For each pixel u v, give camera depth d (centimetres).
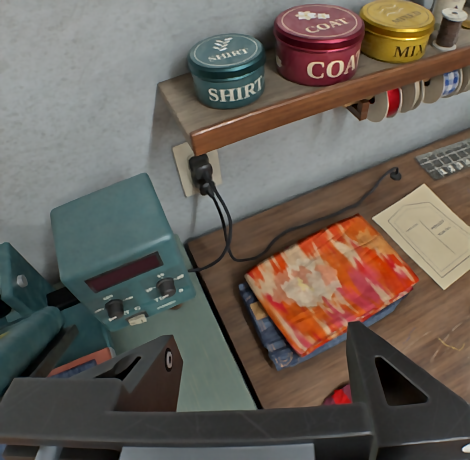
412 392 10.2
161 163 57.8
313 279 59.8
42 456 7.6
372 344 11.5
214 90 40.2
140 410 9.5
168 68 46.4
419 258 65.8
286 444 7.0
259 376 56.6
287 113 41.4
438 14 48.6
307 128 65.5
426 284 62.8
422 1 53.8
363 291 57.9
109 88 45.0
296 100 40.5
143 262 39.8
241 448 7.1
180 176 60.9
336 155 74.8
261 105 42.2
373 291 57.6
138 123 50.7
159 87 46.7
